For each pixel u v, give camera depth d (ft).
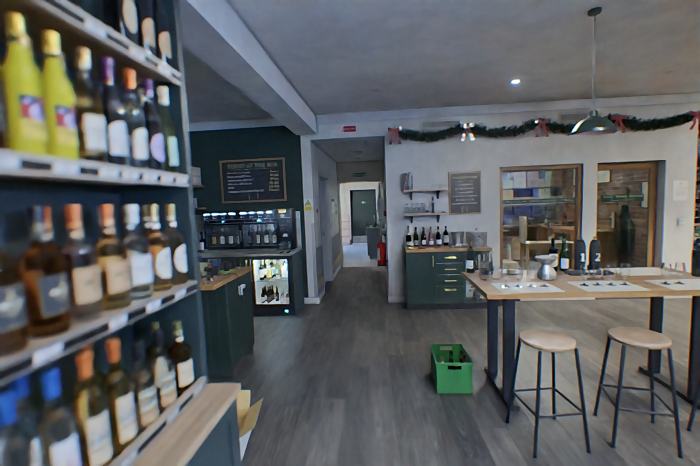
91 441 2.887
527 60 11.387
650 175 17.000
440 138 17.194
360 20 8.508
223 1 7.299
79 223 2.849
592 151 16.640
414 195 17.555
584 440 7.365
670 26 9.322
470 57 10.990
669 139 16.294
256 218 16.927
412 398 9.236
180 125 4.227
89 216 3.912
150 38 3.692
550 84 13.930
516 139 16.891
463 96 15.162
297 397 9.500
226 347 10.620
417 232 17.710
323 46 9.841
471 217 17.411
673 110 16.165
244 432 7.133
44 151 2.481
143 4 3.627
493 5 8.047
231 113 16.451
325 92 13.917
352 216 45.057
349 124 17.513
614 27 9.295
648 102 16.152
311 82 12.713
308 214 18.109
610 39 10.018
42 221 2.529
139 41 3.635
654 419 7.792
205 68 11.043
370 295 19.693
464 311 16.236
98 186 4.051
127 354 4.424
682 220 16.468
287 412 8.823
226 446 4.304
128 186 4.356
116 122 3.199
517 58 11.195
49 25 2.820
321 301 18.858
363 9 8.025
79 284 2.794
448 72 12.227
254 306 16.630
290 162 17.943
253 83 10.074
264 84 10.195
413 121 17.232
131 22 3.409
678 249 16.701
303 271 18.409
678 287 7.901
